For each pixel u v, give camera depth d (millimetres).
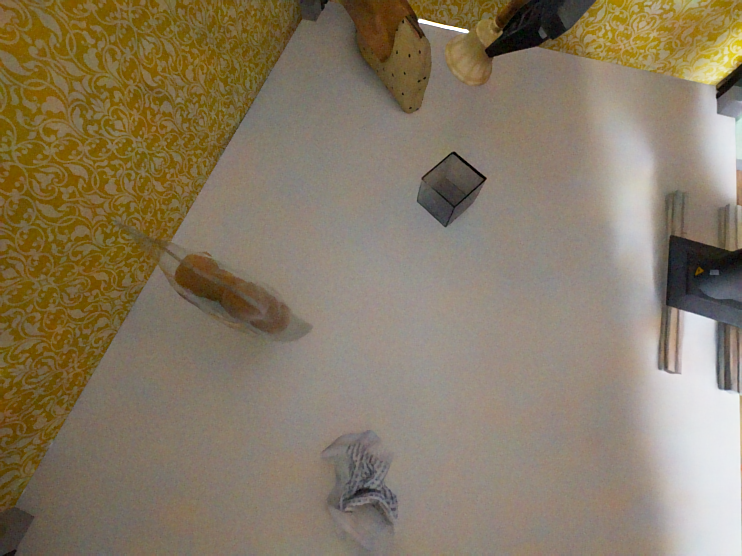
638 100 669
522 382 497
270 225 593
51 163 373
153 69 456
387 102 681
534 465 461
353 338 524
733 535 430
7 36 307
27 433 444
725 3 560
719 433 469
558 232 577
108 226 464
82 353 486
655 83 683
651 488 449
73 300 448
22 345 403
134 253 520
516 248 569
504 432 475
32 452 459
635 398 486
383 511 413
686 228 552
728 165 614
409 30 531
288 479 461
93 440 483
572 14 326
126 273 518
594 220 583
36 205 372
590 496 447
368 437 449
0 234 348
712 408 480
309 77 709
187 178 580
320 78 707
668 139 636
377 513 427
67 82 364
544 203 596
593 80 689
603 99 672
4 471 430
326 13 774
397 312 536
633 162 621
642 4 598
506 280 550
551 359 507
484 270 557
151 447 478
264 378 507
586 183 608
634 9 609
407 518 443
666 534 432
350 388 499
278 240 583
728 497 443
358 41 693
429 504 448
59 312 435
